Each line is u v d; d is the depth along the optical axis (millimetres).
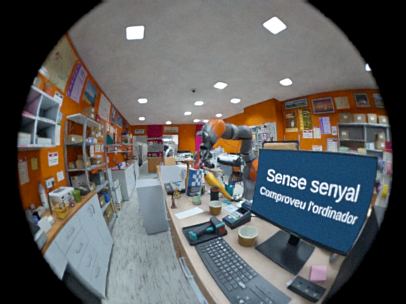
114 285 437
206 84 2495
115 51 855
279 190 409
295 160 354
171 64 1607
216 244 424
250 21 605
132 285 554
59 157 679
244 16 543
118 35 579
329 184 219
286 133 3062
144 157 13731
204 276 269
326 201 218
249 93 2864
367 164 86
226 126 912
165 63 1548
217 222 524
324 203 224
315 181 271
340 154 188
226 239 477
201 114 5283
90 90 1253
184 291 642
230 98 3353
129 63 1277
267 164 479
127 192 2755
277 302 91
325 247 159
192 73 1988
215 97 3317
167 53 1285
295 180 347
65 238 249
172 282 749
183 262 738
